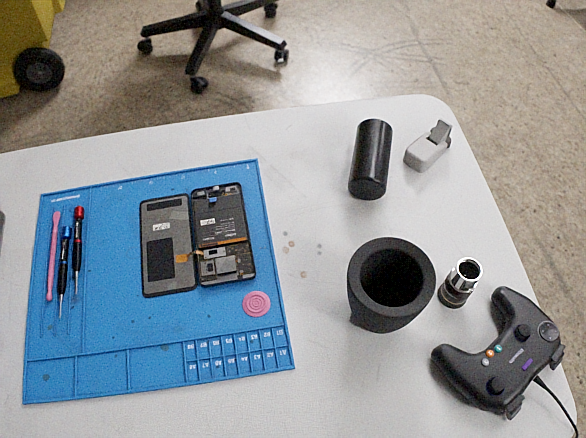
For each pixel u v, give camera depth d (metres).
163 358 0.571
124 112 1.672
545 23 1.973
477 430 0.520
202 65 1.800
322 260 0.645
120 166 0.739
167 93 1.719
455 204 0.692
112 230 0.672
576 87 1.737
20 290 0.623
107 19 2.006
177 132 0.775
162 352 0.576
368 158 0.668
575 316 1.230
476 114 1.645
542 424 0.519
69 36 1.951
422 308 0.503
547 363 0.531
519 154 1.545
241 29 1.733
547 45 1.881
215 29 1.743
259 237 0.663
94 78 1.782
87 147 0.763
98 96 1.724
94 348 0.577
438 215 0.682
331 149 0.750
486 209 0.686
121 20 1.995
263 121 0.785
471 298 0.611
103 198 0.703
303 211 0.688
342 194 0.703
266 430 0.527
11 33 1.529
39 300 0.612
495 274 0.629
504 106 1.669
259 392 0.551
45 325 0.593
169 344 0.581
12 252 0.656
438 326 0.592
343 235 0.666
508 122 1.625
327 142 0.758
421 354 0.573
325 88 1.716
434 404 0.539
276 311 0.604
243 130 0.774
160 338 0.585
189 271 0.634
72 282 0.627
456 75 1.758
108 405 0.541
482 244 0.655
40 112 1.691
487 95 1.699
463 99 1.686
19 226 0.681
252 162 0.735
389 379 0.557
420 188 0.708
